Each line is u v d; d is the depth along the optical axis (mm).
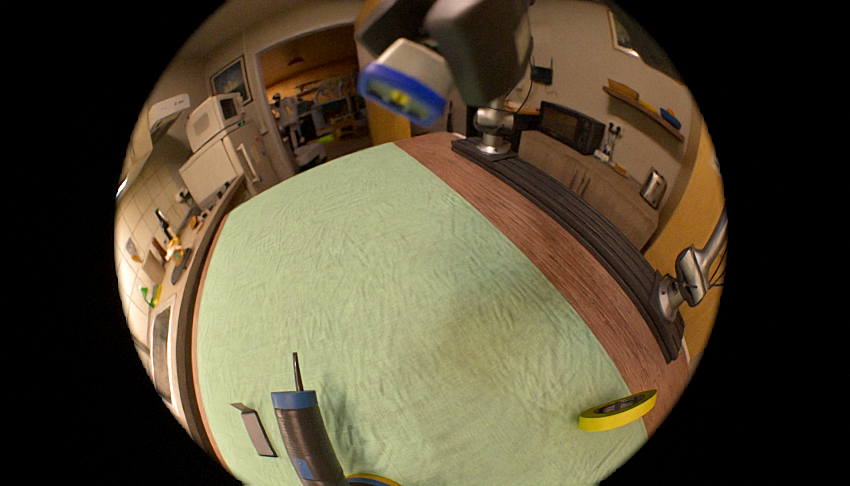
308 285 310
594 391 130
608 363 151
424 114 84
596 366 158
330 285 309
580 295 251
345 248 367
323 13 691
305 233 408
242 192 819
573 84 825
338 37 1985
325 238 391
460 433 143
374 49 72
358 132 4031
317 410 110
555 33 598
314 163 2750
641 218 500
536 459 82
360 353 229
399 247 360
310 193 535
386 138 1472
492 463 98
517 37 52
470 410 165
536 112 1052
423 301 283
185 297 232
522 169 480
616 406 74
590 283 262
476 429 144
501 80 74
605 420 53
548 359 193
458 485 76
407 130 1077
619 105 564
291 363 208
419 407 175
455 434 143
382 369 213
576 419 109
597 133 749
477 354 219
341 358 222
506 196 451
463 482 80
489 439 129
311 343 235
